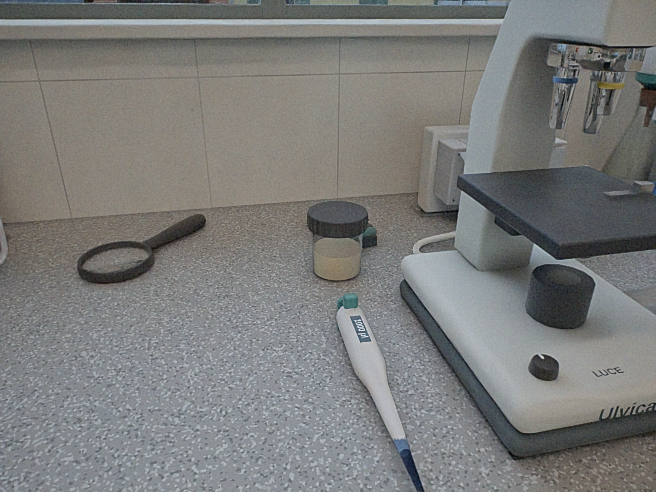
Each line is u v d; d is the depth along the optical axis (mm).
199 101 705
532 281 414
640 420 358
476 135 465
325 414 387
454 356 422
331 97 744
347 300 467
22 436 366
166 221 721
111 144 703
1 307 518
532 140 440
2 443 360
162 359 445
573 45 331
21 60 636
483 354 378
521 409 331
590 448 359
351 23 686
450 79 773
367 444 361
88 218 729
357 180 811
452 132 697
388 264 608
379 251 639
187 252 633
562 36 343
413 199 807
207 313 510
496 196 386
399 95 765
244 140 742
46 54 639
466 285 465
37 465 343
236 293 545
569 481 334
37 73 646
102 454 352
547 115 432
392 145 798
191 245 651
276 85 719
